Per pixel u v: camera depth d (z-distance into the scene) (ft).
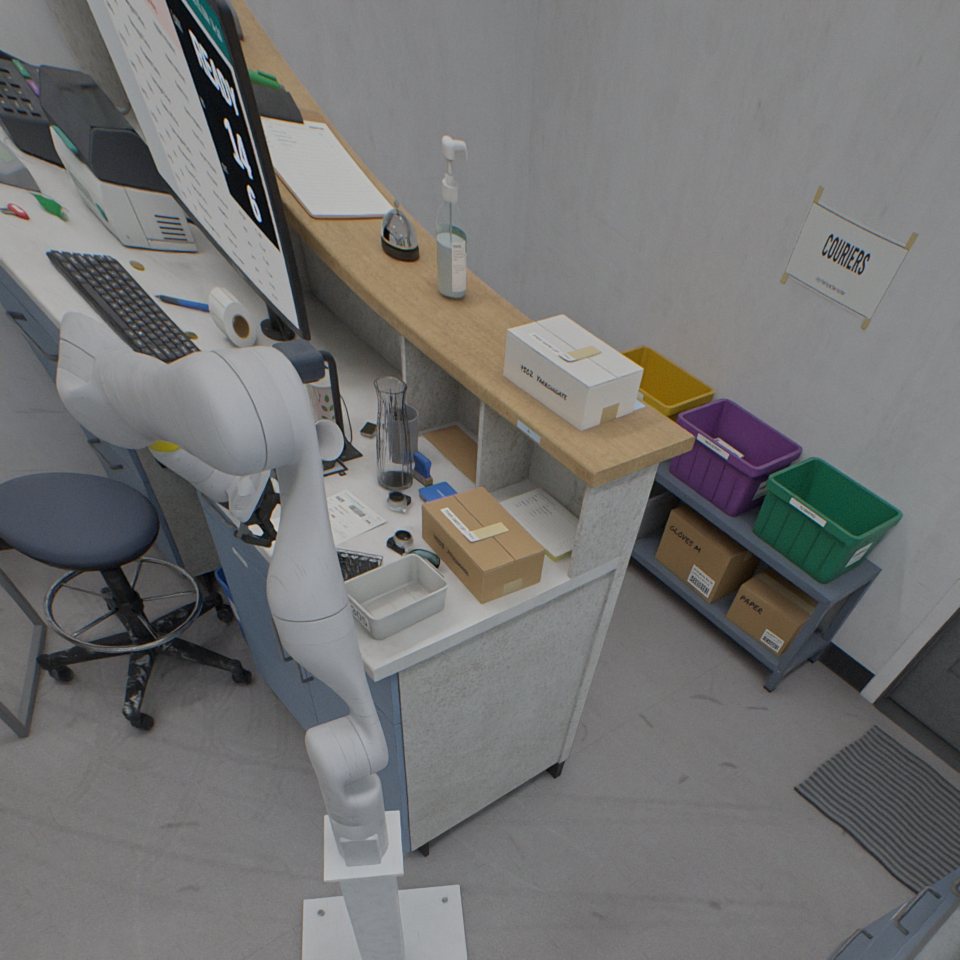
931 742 8.322
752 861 6.990
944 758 8.212
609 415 4.089
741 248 7.252
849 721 8.342
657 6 7.357
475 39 7.959
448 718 4.785
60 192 5.800
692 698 8.184
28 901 5.715
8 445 7.308
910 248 6.341
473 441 5.183
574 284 8.942
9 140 5.888
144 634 6.808
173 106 4.910
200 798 6.471
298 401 1.967
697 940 6.398
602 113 7.946
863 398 6.949
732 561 8.080
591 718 7.775
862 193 6.480
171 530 7.070
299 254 5.892
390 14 7.456
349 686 2.666
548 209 8.813
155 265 5.717
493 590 4.185
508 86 8.316
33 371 7.085
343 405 5.229
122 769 6.523
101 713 6.839
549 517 4.748
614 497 4.136
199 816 6.366
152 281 5.602
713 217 7.361
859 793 7.690
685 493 7.890
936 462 6.737
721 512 7.775
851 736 8.203
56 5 6.333
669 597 9.180
